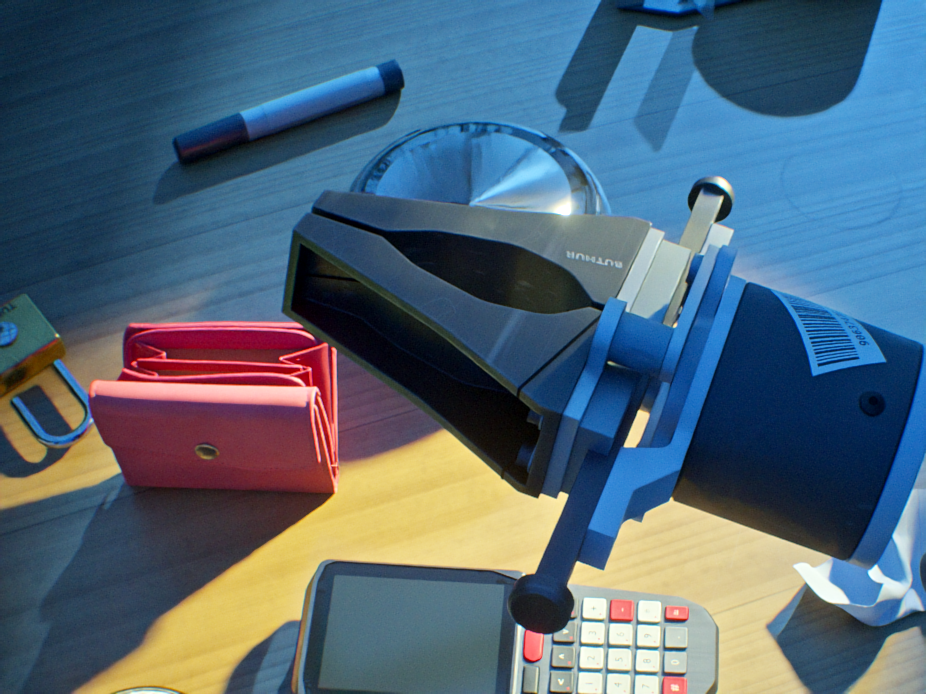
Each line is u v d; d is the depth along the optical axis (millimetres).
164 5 946
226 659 694
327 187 855
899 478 367
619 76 909
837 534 378
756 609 714
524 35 928
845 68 918
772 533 389
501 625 678
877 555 380
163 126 883
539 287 406
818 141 882
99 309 806
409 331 395
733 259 396
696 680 665
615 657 669
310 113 875
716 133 883
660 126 885
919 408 368
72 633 699
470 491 746
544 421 360
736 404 369
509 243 402
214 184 856
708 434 371
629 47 923
